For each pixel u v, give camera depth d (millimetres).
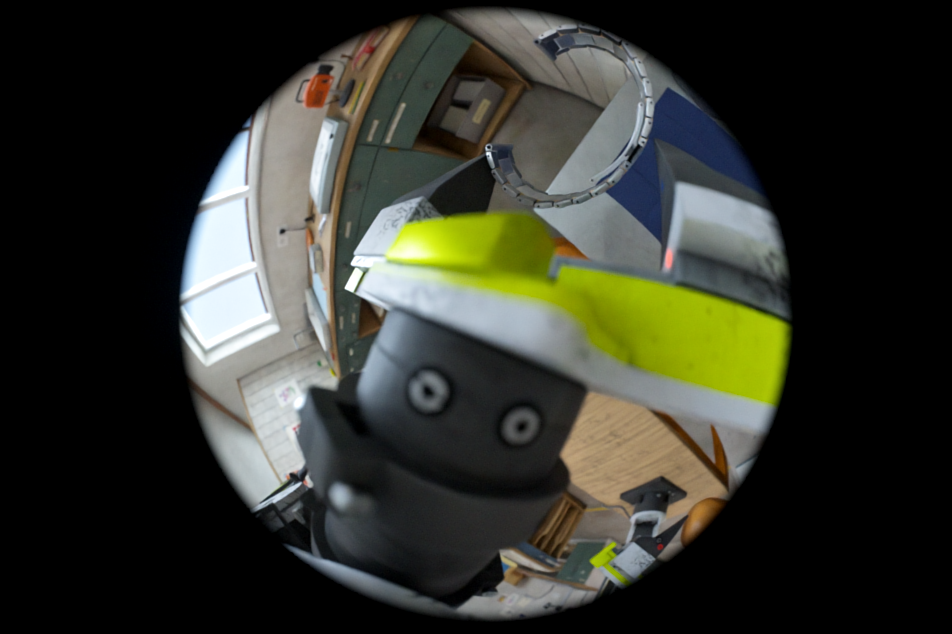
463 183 90
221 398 994
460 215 94
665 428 280
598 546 1554
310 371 1817
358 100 438
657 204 190
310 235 1023
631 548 87
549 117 867
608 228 241
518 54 506
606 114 175
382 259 75
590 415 376
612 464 372
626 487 361
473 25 315
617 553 94
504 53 538
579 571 1268
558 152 938
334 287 1083
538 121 912
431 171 979
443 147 1143
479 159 93
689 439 273
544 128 915
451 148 1190
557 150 936
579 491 1645
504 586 1875
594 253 264
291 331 1633
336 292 1123
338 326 1349
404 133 688
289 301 1414
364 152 639
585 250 270
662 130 141
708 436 782
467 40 382
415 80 481
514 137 1032
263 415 1210
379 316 1860
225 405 1072
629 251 234
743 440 142
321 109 581
